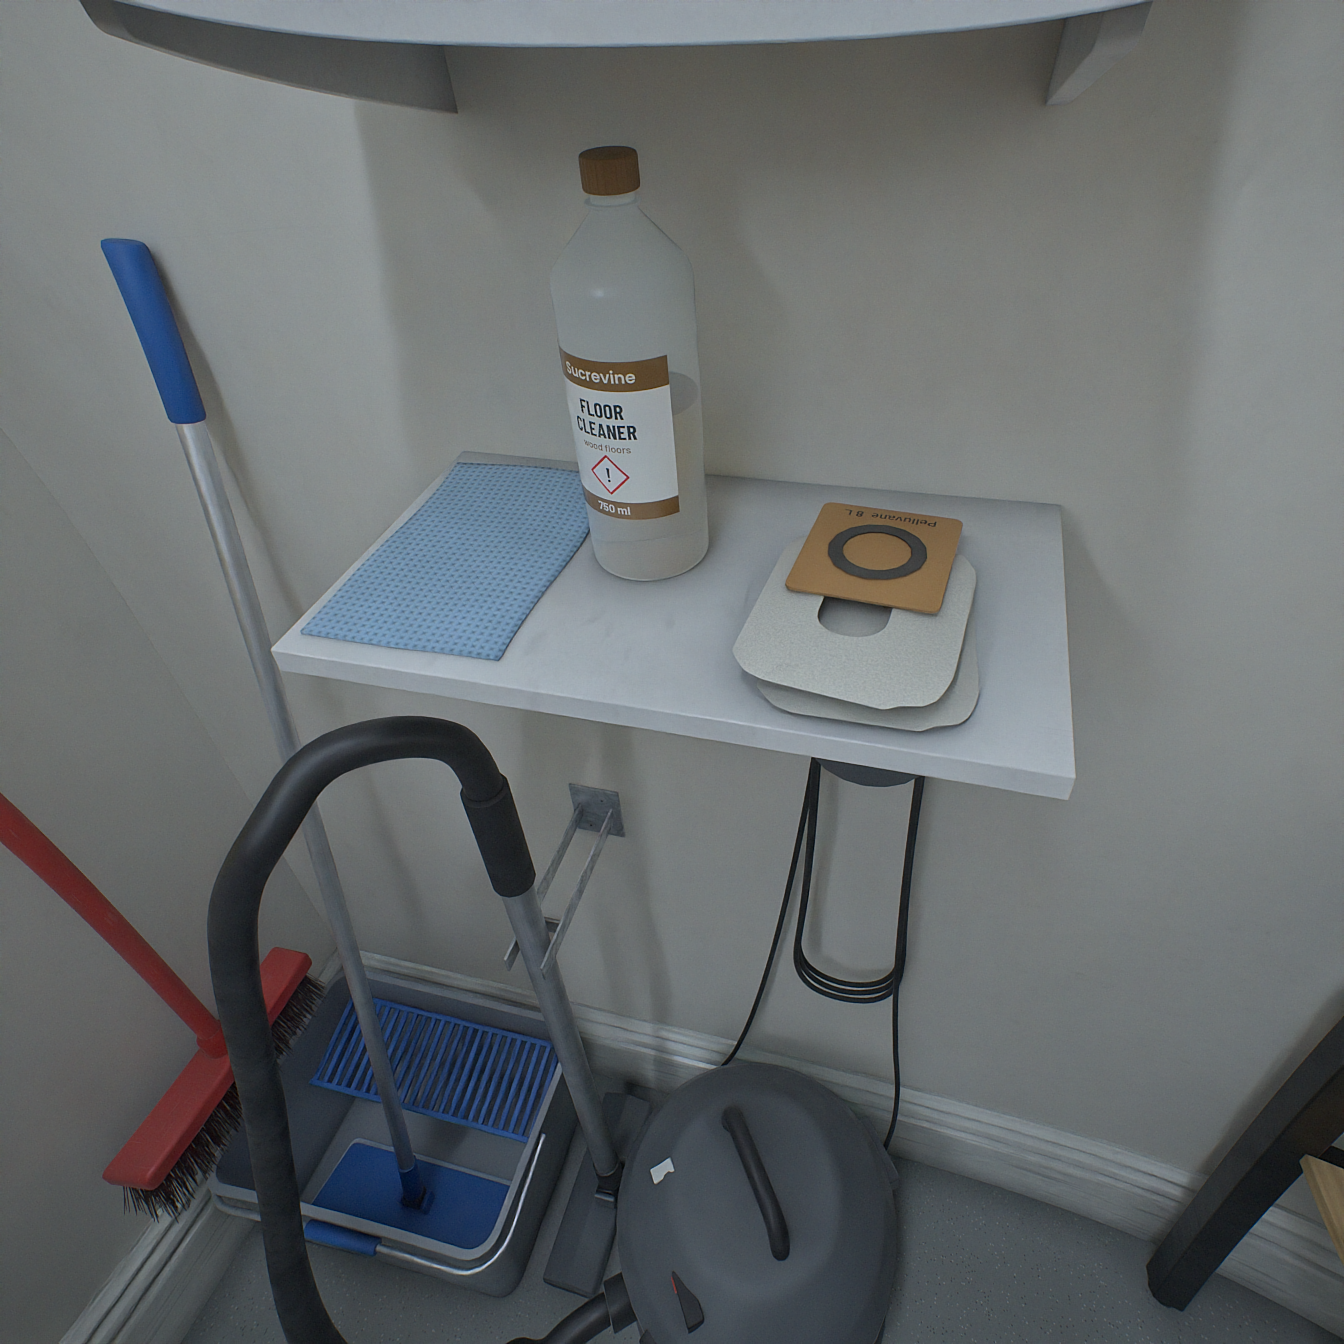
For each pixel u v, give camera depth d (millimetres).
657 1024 1340
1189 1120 1102
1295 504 581
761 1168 998
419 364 690
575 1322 1069
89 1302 1166
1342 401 537
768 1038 1279
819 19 267
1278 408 546
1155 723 725
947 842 892
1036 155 494
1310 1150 914
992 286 542
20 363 805
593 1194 1323
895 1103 1133
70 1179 1086
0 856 922
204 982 1200
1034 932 949
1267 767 724
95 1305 1166
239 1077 754
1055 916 922
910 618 490
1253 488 581
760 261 569
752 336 603
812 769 790
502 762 1011
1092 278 525
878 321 574
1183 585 638
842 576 517
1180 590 641
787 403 627
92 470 871
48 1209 1075
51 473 889
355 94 472
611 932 1202
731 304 592
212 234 667
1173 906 863
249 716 1088
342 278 660
